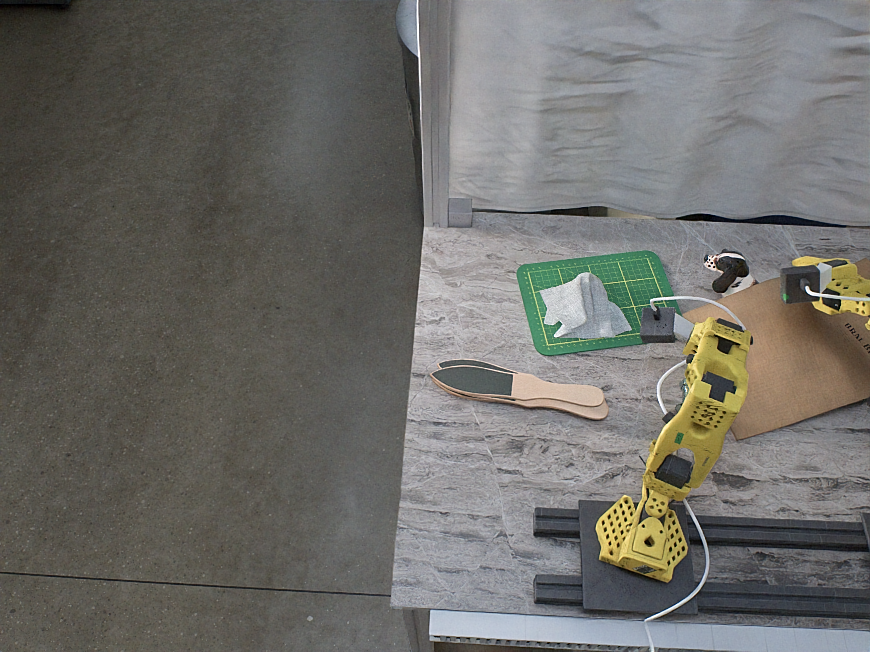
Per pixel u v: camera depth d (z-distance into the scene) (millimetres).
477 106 1068
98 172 2308
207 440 1790
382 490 1715
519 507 956
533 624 878
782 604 855
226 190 2257
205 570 1614
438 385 1053
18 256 2120
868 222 1213
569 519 921
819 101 1023
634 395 1046
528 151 1128
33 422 1820
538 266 1174
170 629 1545
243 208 2214
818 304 958
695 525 915
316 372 1894
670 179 1158
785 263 1177
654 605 851
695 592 844
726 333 832
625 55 989
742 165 1136
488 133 1108
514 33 961
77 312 2006
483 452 1000
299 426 1809
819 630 869
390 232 2155
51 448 1780
